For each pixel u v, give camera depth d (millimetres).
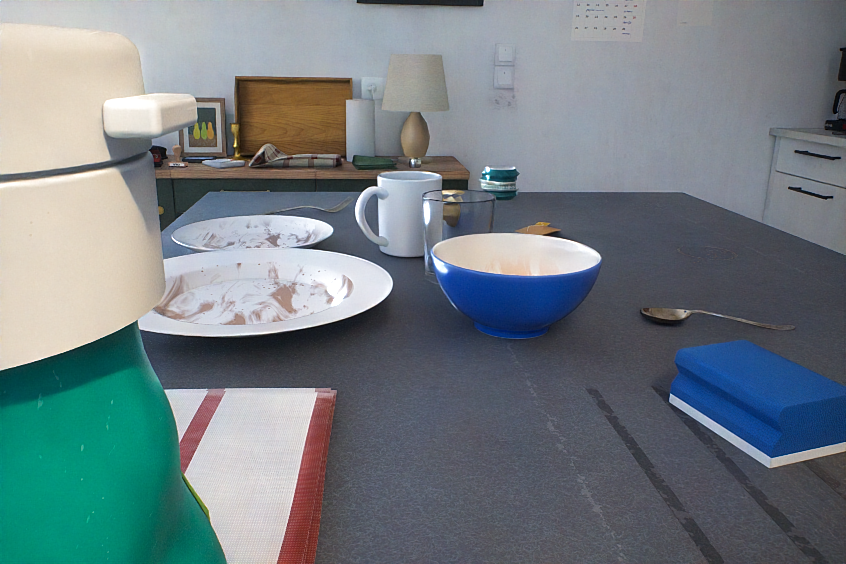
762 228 1046
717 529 354
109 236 56
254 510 350
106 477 60
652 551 337
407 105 2529
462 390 503
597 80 2896
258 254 767
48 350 53
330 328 617
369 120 2647
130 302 60
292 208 1075
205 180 2448
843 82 2989
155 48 2713
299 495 363
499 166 1264
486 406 479
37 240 51
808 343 602
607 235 984
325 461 407
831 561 333
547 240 671
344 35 2759
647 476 400
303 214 1088
